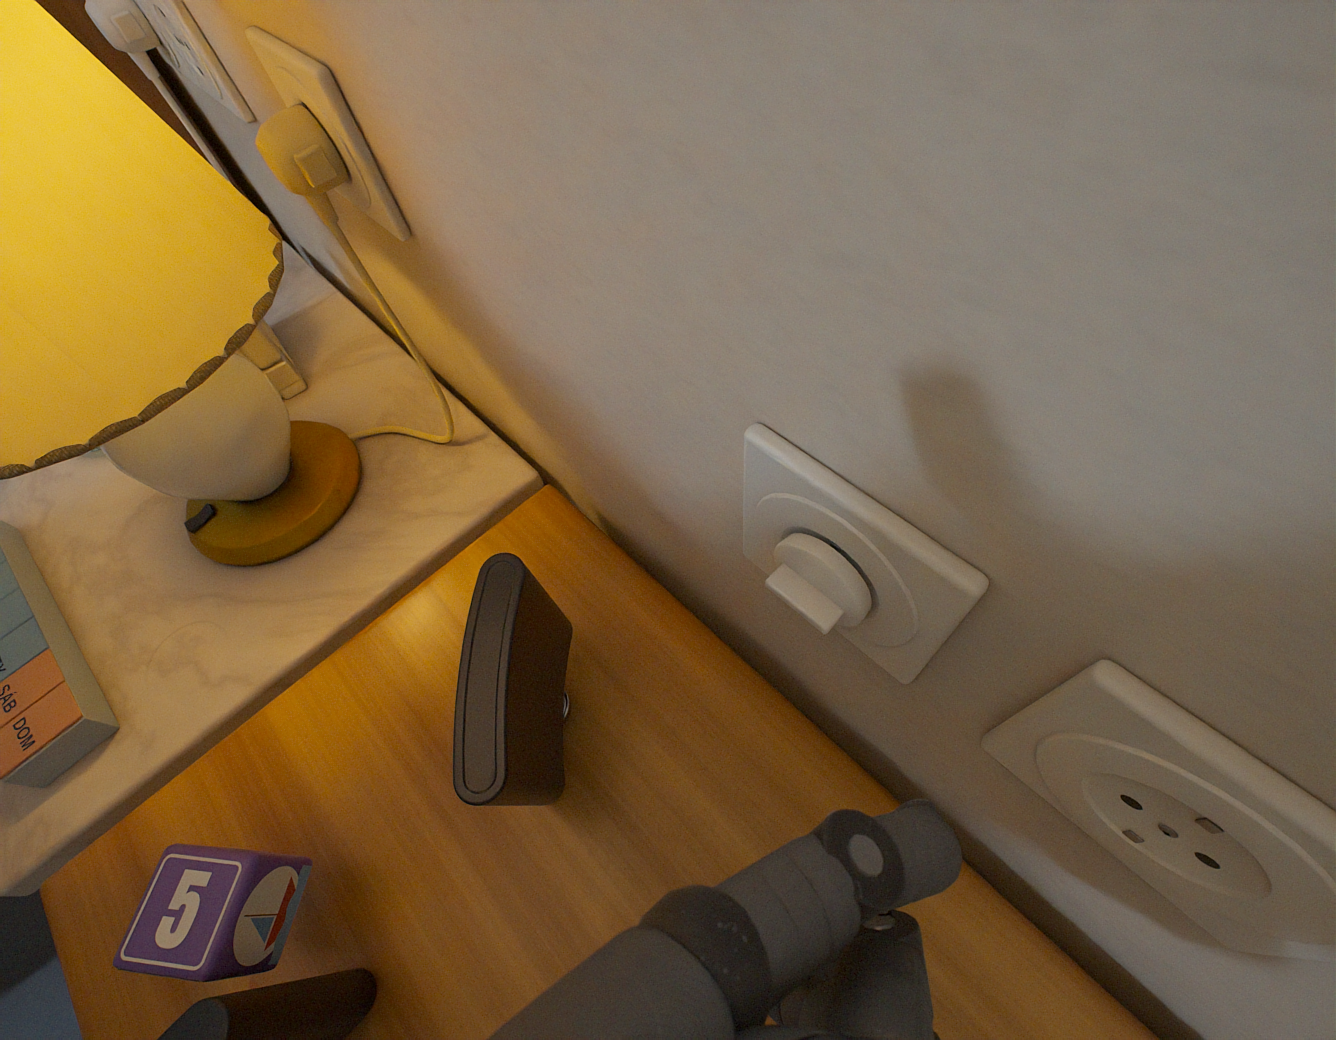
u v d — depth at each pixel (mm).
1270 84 68
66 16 474
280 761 329
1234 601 112
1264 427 90
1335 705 110
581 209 190
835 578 188
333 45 248
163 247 262
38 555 443
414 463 457
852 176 113
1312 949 147
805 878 102
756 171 129
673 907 93
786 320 153
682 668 336
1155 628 130
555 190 194
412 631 362
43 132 226
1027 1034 245
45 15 247
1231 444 95
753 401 188
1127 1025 243
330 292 578
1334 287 75
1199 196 78
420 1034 262
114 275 249
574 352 271
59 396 251
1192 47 70
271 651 386
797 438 184
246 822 314
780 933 94
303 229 571
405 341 398
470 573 380
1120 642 140
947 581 160
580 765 314
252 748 334
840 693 304
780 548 204
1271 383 86
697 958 86
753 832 291
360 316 555
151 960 216
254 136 467
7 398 244
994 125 90
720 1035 78
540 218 213
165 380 271
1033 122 87
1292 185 72
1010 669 180
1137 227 86
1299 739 121
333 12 229
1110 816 175
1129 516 117
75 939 293
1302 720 118
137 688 381
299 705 345
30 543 450
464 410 482
